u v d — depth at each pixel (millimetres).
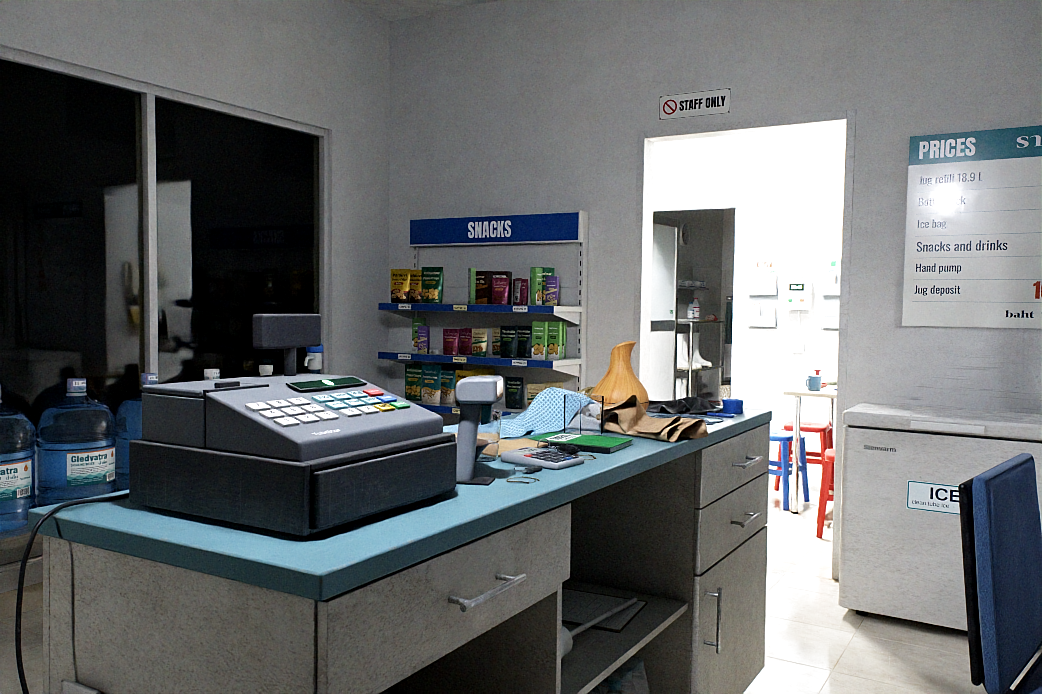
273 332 1503
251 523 1226
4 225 3376
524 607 1506
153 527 1250
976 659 1757
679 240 8755
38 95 3471
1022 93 3545
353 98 4915
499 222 4698
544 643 1627
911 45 3742
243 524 1236
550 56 4622
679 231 8745
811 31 3946
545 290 4427
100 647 1286
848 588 3471
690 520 2232
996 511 1741
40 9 3411
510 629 1664
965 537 1760
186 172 4060
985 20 3602
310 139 4722
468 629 1327
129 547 1229
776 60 4028
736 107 4129
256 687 1123
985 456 3211
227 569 1129
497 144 4809
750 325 7215
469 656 1715
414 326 4972
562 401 2273
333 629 1072
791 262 7072
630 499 2314
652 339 8284
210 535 1210
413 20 5069
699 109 4217
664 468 2262
